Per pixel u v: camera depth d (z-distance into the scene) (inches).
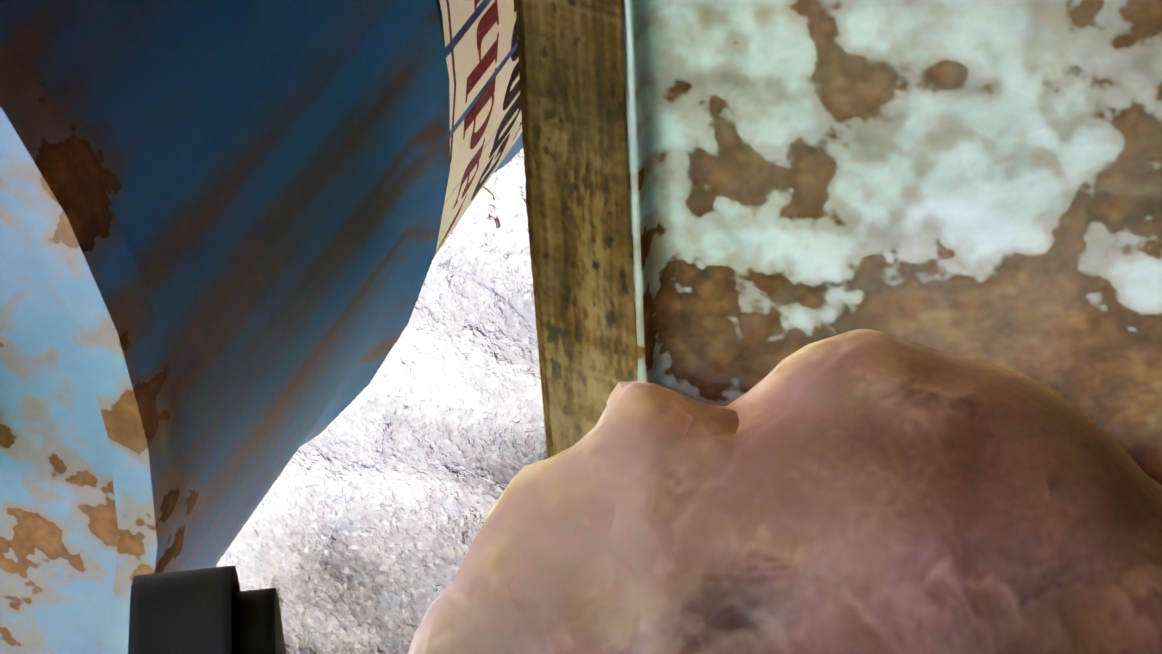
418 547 60.99
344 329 23.98
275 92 21.38
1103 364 23.31
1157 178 22.03
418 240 25.34
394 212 24.35
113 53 19.31
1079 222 22.53
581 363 25.57
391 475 59.91
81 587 21.22
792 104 22.81
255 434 22.12
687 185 23.69
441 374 57.57
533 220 24.73
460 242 55.18
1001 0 21.55
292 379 22.71
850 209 23.25
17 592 21.52
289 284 21.92
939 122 22.42
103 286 18.61
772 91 22.80
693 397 25.00
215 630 4.64
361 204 23.33
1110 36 21.41
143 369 19.16
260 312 21.37
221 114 20.54
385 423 59.01
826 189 23.21
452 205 26.91
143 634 4.64
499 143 28.36
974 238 22.99
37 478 20.63
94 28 19.17
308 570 62.71
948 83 22.17
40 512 20.85
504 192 54.00
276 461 23.61
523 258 54.86
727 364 24.75
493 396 57.43
